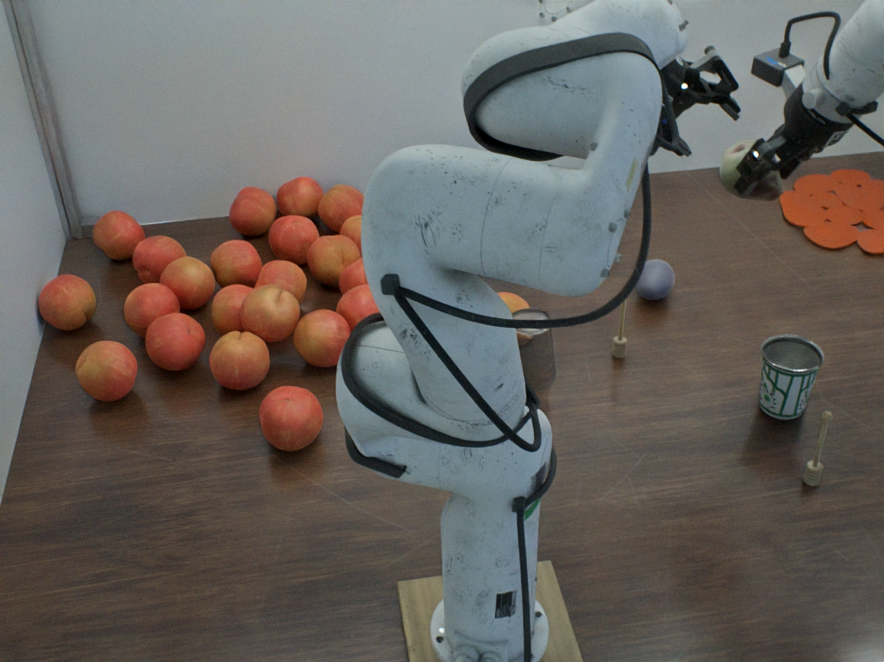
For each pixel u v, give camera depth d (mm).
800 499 1297
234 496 1328
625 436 1400
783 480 1325
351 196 1802
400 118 1852
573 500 1307
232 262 1652
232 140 1825
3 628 1168
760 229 1821
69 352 1584
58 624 1171
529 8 1773
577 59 736
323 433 1420
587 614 1164
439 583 1184
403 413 850
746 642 1128
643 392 1473
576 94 732
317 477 1352
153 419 1453
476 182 700
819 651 1115
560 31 814
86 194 1840
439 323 737
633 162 714
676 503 1298
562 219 678
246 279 1665
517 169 703
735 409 1438
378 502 1313
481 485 934
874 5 1046
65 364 1560
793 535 1250
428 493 1323
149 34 1697
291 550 1252
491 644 1061
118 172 1826
